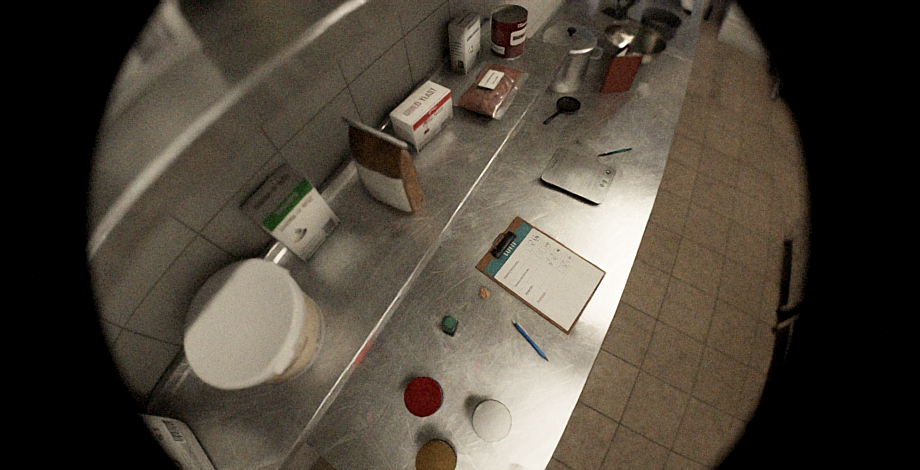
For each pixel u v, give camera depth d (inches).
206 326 17.69
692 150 86.69
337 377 20.84
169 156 6.86
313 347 20.55
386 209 27.12
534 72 34.38
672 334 63.61
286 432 19.26
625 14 60.16
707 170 82.94
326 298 23.66
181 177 7.30
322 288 24.08
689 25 59.83
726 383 57.23
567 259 36.95
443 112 29.66
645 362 61.60
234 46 8.84
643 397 58.43
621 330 65.25
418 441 29.32
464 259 38.22
